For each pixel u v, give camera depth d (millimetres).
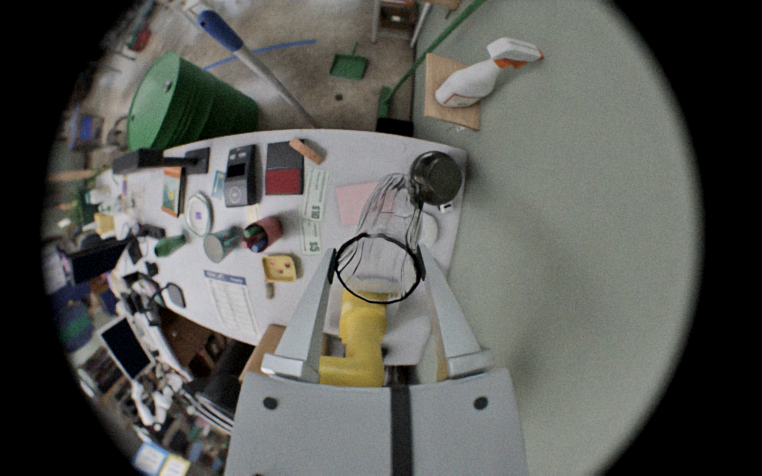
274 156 460
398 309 589
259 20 883
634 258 63
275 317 588
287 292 563
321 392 58
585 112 108
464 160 484
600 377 62
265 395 53
